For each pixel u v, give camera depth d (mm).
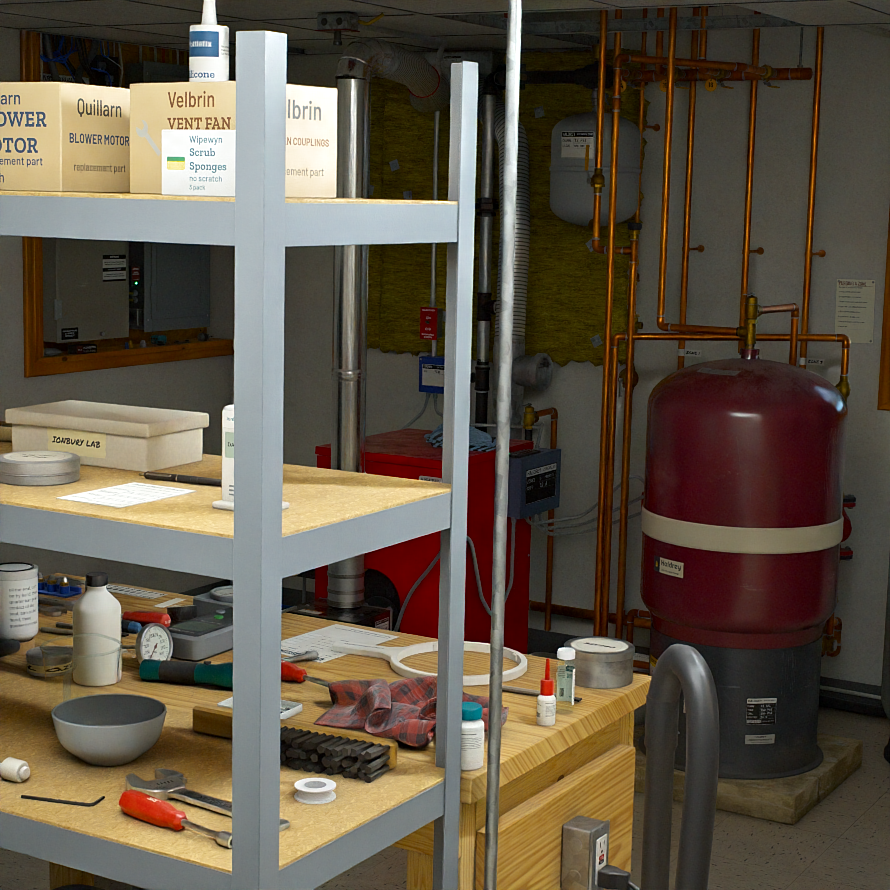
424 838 2373
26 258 5858
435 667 2844
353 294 5150
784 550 4697
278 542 1877
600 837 2561
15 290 5849
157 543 1928
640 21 5269
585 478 6158
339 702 2608
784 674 4802
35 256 5900
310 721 2541
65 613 3142
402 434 5828
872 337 5571
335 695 2604
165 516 1968
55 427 2321
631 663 2770
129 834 2029
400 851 4438
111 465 2292
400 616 5376
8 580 2830
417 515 2130
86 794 2159
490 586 5579
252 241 1811
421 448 5523
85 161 2120
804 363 5556
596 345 6014
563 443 6186
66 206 1939
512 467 5534
